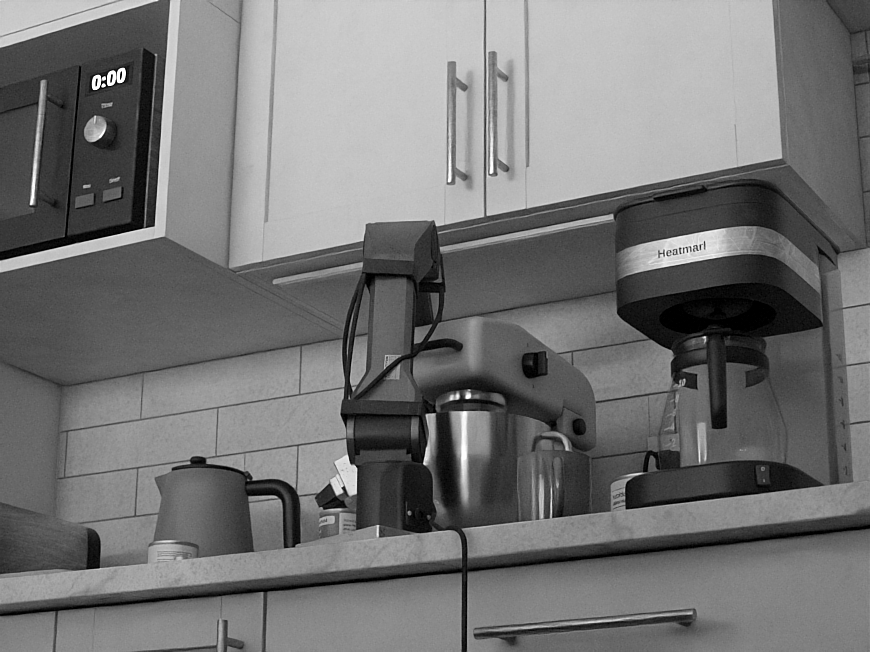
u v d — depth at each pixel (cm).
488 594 193.9
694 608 178.7
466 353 224.0
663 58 235.4
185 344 290.7
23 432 302.3
